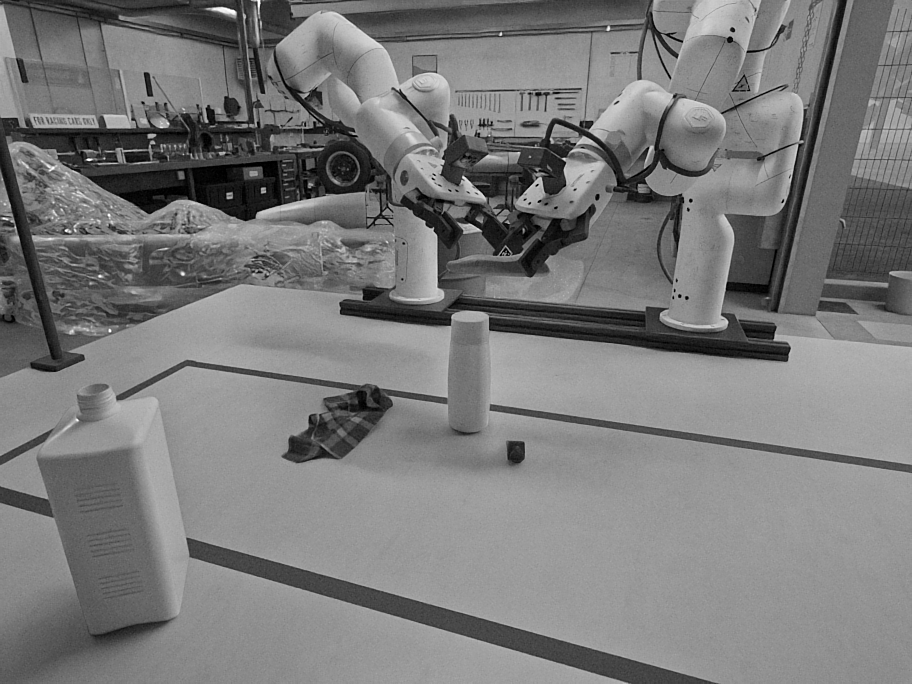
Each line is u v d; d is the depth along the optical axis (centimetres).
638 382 95.9
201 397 90.3
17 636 47.9
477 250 284.0
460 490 67.2
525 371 100.1
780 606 51.0
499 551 57.5
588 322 116.0
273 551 57.5
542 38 976.9
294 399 89.7
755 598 51.8
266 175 796.3
